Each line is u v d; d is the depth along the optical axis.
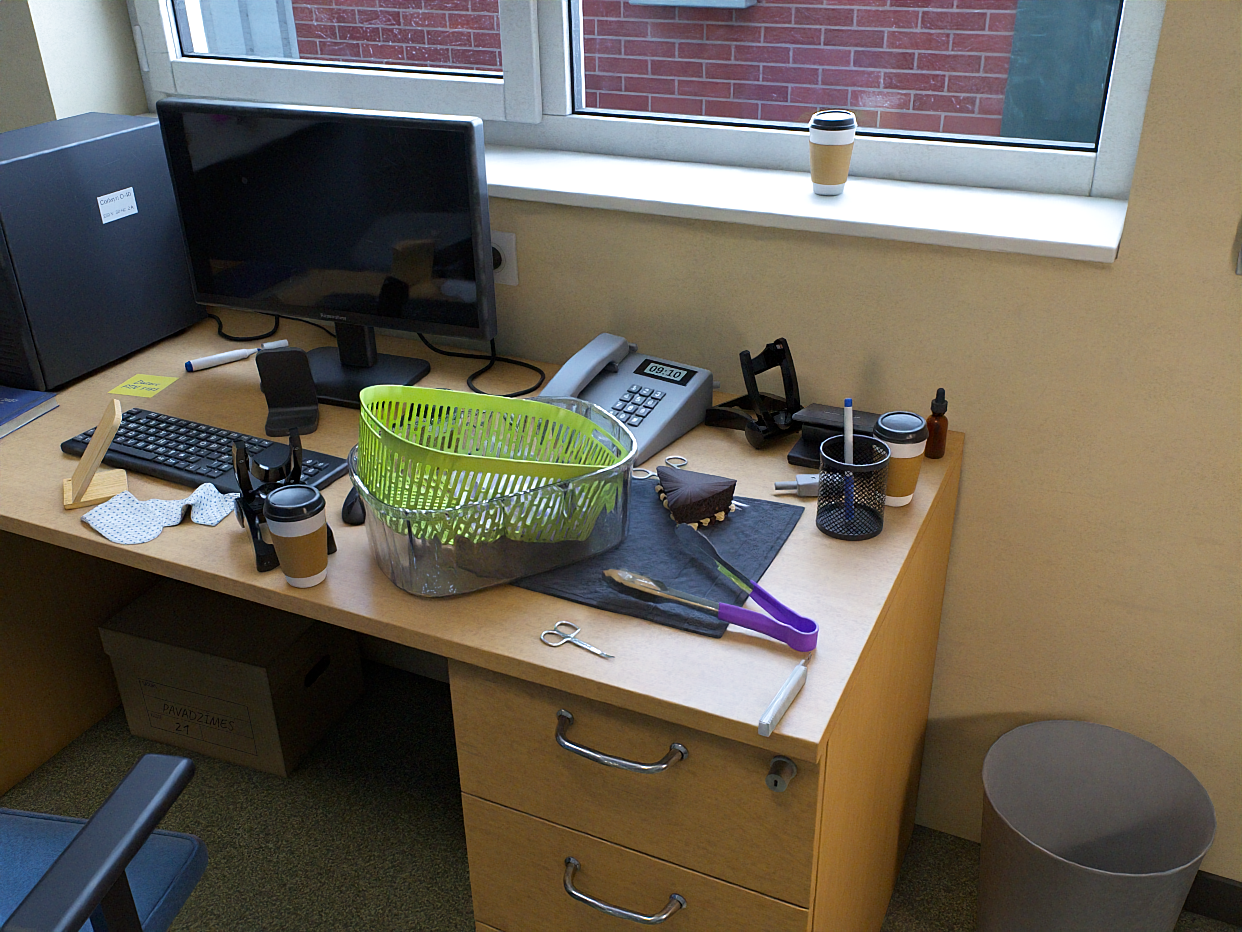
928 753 1.904
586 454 1.435
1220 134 1.349
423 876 1.897
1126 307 1.474
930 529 1.480
